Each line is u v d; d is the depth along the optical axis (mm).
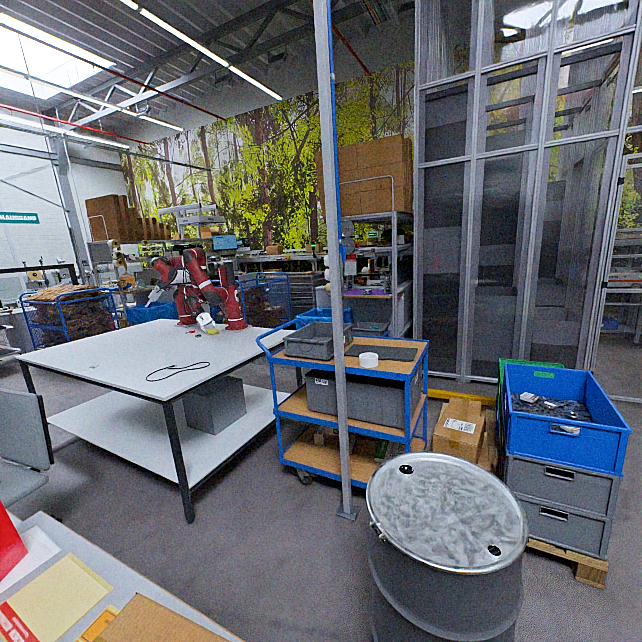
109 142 8120
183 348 2487
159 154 8542
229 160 7599
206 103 7494
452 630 860
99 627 588
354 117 6095
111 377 1994
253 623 1369
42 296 4633
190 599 1481
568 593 1403
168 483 2229
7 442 1777
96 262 5124
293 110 6597
